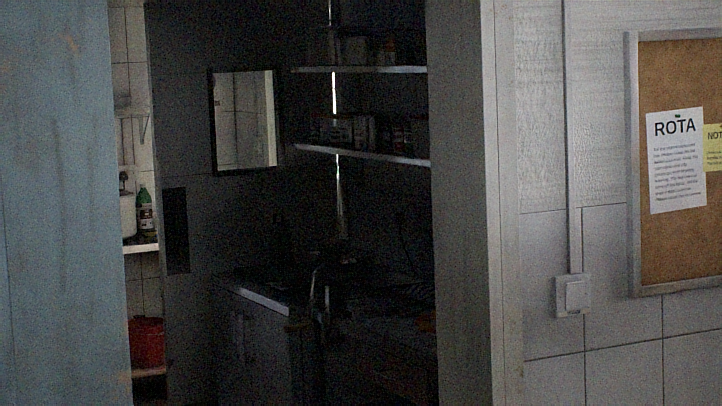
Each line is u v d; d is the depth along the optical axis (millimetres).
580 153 2621
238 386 5527
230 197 5883
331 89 6070
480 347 2595
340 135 5478
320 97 6047
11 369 2109
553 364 2641
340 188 6113
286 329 4641
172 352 5820
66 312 2137
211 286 5879
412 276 5450
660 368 2761
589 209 2644
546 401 2642
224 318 5613
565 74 2576
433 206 2720
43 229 2108
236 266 5927
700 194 2745
